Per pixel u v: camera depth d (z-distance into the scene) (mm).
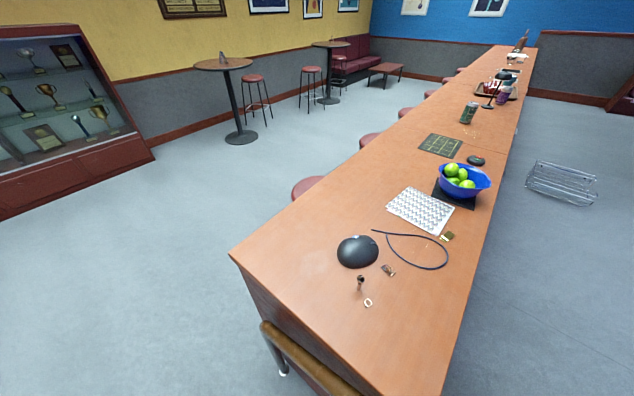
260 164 2954
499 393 965
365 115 4229
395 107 4546
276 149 3257
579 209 1818
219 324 1479
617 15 3803
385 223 763
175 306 1569
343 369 541
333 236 722
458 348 1091
